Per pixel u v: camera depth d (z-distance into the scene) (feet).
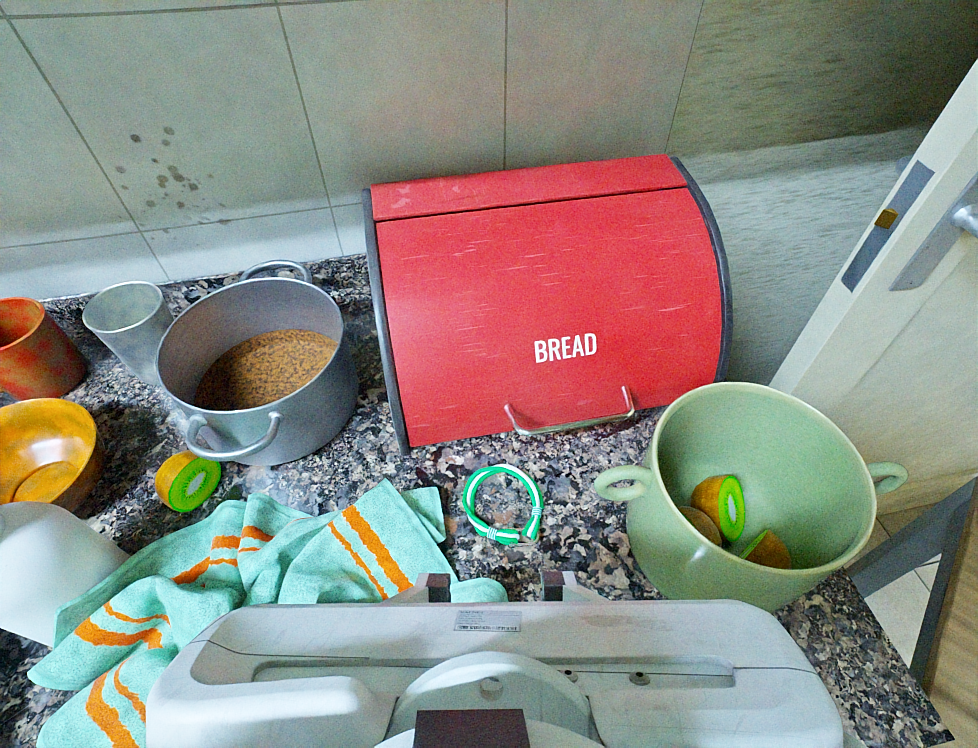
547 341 1.725
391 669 0.564
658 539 1.311
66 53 1.535
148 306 1.999
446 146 1.986
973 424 3.705
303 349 2.120
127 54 1.564
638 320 1.758
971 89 1.671
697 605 0.667
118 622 1.380
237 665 0.557
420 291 1.668
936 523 2.245
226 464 1.830
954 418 3.547
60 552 1.295
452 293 1.676
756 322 3.310
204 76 1.645
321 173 1.954
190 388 1.880
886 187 2.700
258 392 1.992
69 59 1.546
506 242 1.737
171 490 1.606
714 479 1.544
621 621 0.634
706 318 1.792
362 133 1.881
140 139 1.736
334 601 1.484
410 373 1.680
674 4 1.796
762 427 1.503
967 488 2.141
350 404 1.903
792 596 1.234
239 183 1.913
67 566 1.310
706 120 2.186
